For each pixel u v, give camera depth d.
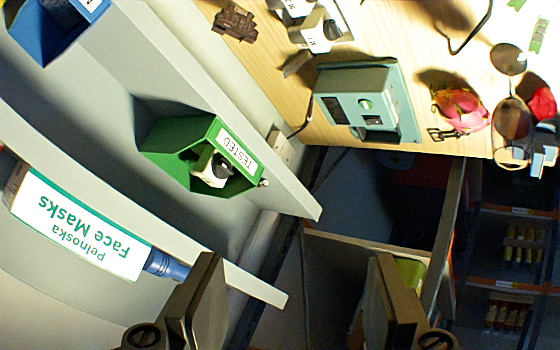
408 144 0.813
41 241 0.466
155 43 0.414
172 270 0.572
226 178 0.622
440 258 0.718
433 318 1.228
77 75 0.489
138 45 0.432
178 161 0.672
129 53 0.458
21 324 0.429
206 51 0.722
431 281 0.703
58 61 0.455
